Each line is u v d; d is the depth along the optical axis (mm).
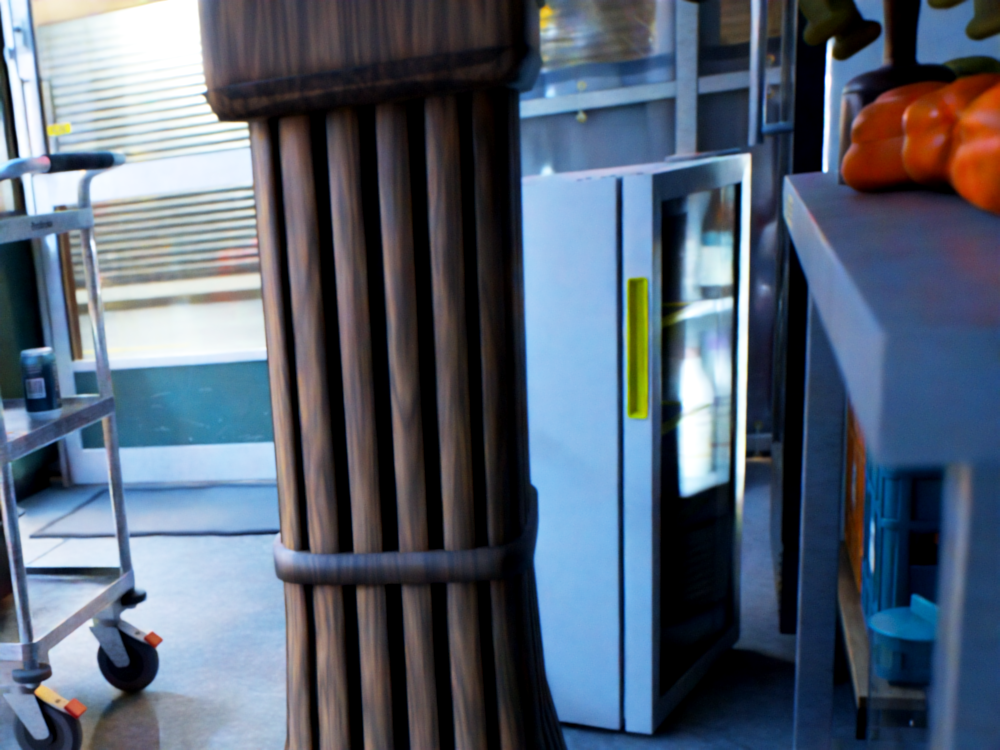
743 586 2806
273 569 3336
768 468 3706
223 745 2338
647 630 2093
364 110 1056
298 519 1167
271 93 1016
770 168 3569
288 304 1118
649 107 3637
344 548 1172
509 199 1059
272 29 1000
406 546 1131
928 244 649
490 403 1085
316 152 1066
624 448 2032
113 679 2637
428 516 1140
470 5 954
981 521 440
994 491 436
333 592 1165
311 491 1146
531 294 2050
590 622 2147
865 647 1786
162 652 2841
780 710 2206
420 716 1171
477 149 1028
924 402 422
